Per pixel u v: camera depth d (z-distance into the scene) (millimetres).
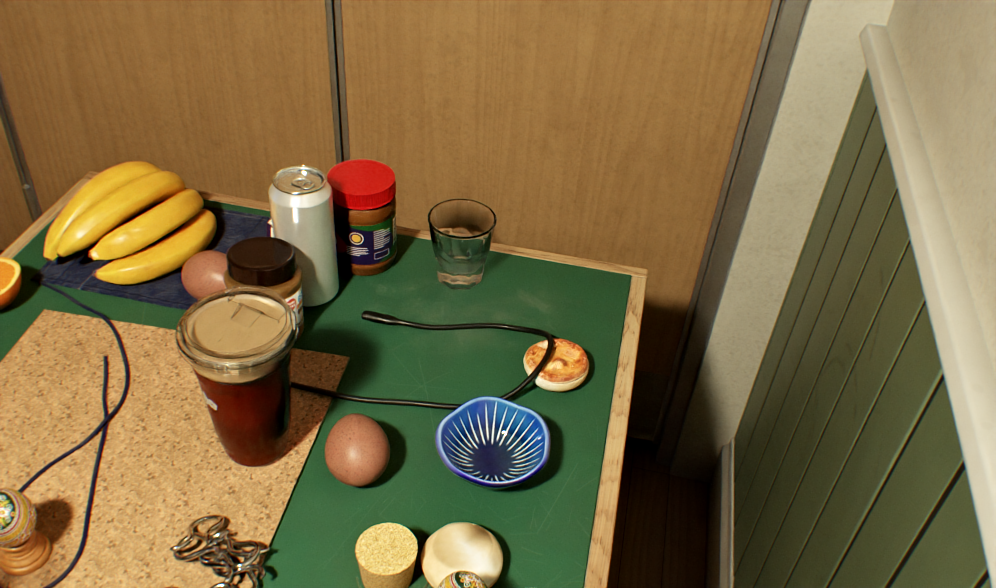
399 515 810
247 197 1607
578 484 850
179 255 1033
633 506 1702
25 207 1739
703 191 1406
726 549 1497
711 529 1633
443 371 956
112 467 826
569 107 1363
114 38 1455
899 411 816
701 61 1276
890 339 881
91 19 1442
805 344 1238
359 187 1003
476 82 1369
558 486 846
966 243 749
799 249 1383
